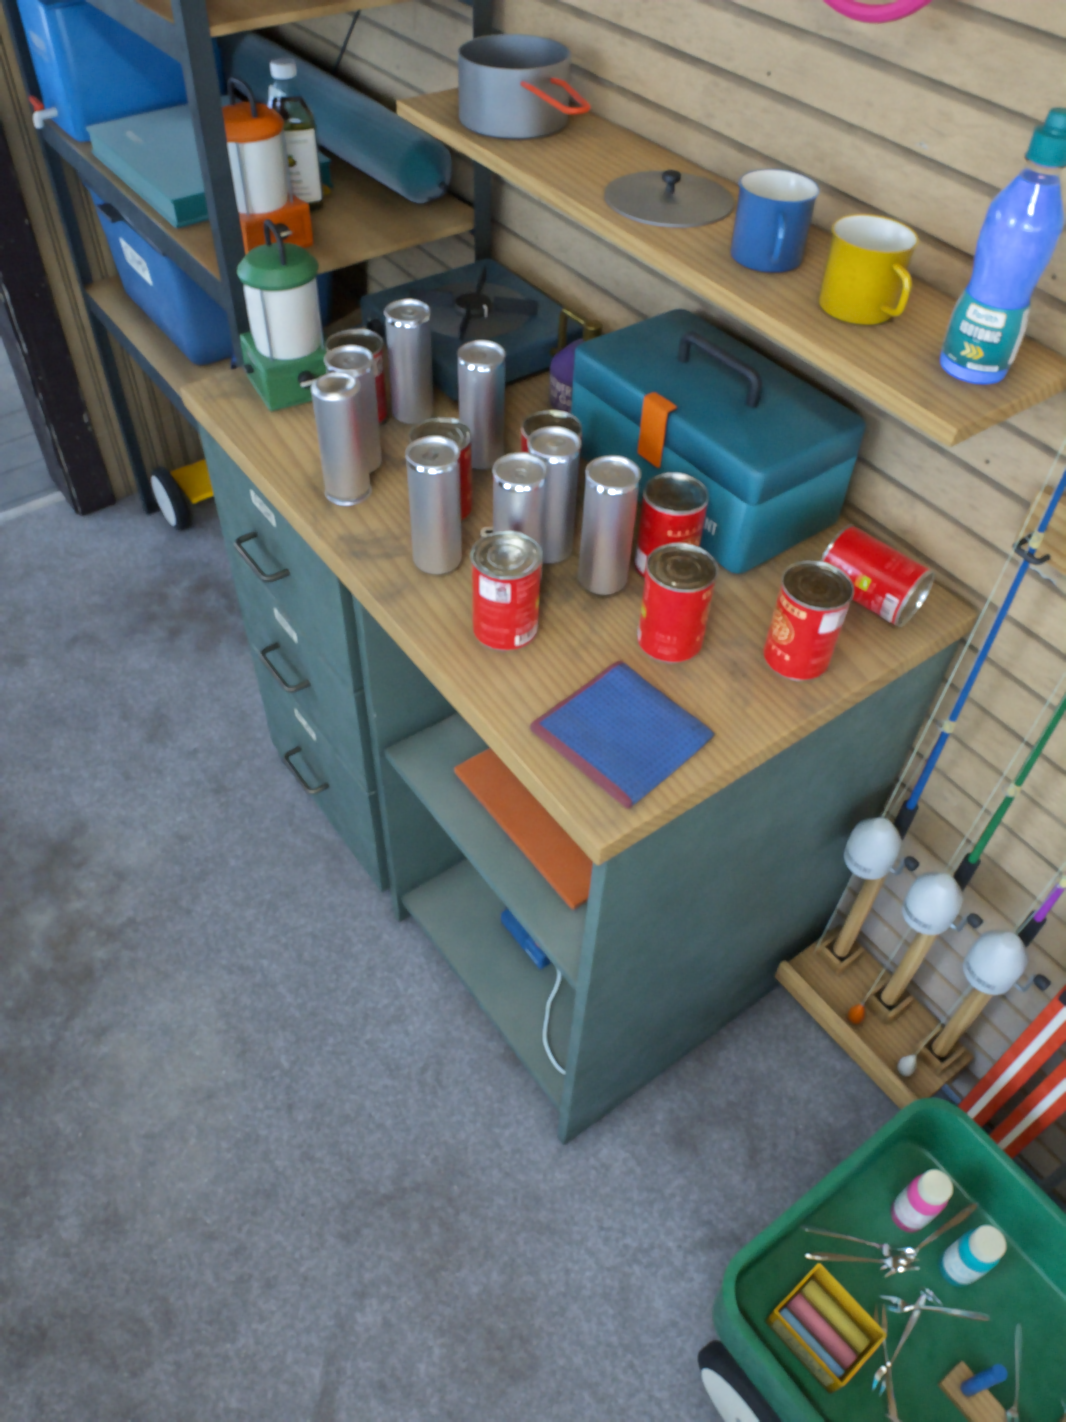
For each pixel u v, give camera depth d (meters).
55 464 2.592
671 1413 1.421
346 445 1.278
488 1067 1.746
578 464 1.190
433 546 1.222
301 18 1.317
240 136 1.437
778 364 1.352
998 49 0.947
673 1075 1.745
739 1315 1.201
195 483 2.587
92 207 2.218
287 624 1.598
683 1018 1.610
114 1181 1.603
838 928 1.766
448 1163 1.640
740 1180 1.634
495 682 1.148
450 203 1.714
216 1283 1.514
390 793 1.643
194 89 1.292
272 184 1.505
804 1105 1.716
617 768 1.060
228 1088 1.708
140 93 1.860
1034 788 1.300
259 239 1.534
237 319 1.528
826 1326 1.280
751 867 1.347
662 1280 1.536
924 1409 1.243
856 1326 1.282
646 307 1.505
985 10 0.935
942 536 1.254
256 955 1.868
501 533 1.145
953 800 1.432
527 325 1.531
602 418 1.342
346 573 1.264
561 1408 1.422
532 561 1.119
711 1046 1.780
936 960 1.606
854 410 1.283
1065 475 1.002
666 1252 1.562
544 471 1.139
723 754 1.090
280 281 1.359
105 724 2.208
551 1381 1.444
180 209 1.618
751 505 1.196
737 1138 1.678
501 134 1.333
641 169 1.288
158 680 2.295
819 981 1.701
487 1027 1.792
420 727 1.582
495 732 1.102
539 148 1.323
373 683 1.452
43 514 2.659
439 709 1.582
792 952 1.764
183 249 1.590
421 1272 1.534
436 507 1.180
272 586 1.577
